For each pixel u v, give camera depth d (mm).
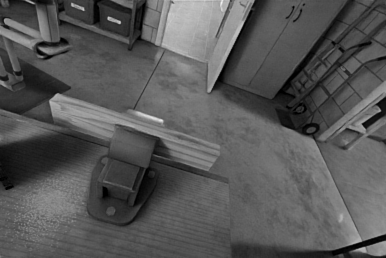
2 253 336
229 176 1754
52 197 416
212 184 559
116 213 417
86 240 383
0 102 679
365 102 2149
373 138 3112
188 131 1985
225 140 2061
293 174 2023
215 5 6221
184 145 450
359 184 2241
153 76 2463
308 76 2780
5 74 604
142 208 456
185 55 3146
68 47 450
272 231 1517
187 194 514
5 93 710
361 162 2568
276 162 2069
